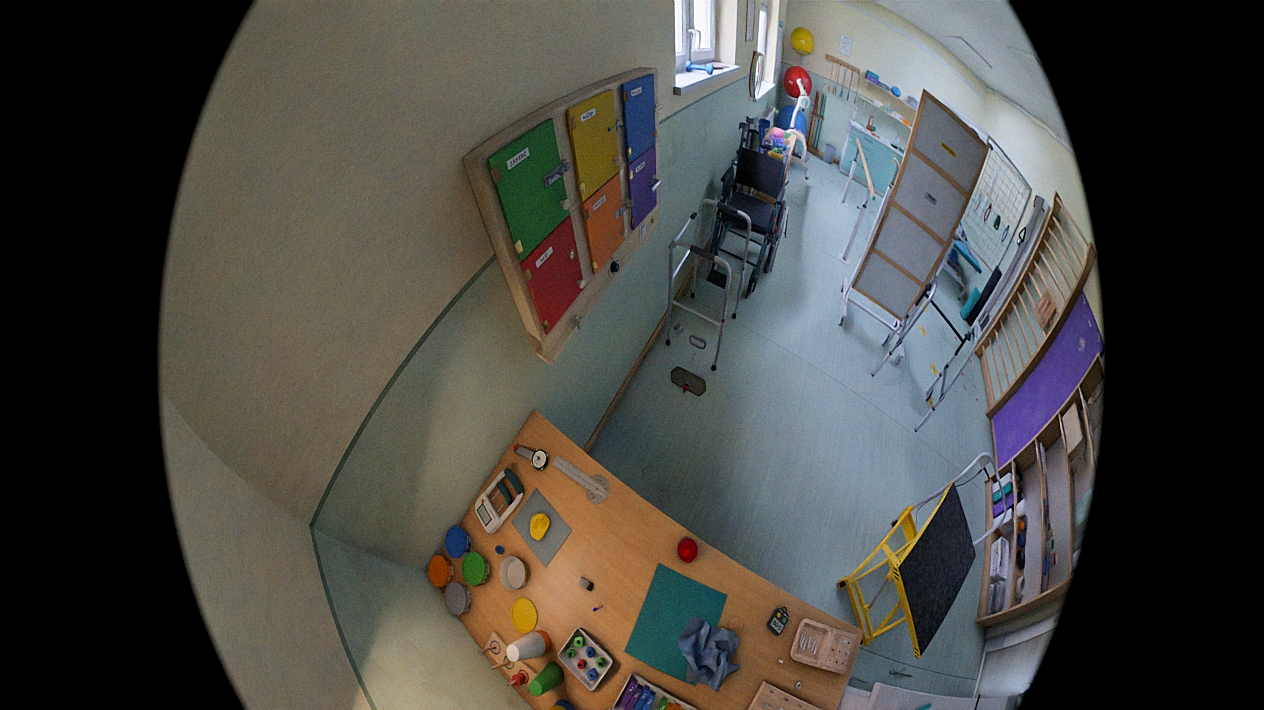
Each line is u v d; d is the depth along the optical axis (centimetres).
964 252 186.6
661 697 62.5
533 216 70.4
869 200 341.2
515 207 64.1
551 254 82.1
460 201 58.9
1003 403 114.8
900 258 161.2
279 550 20.2
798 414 182.6
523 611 77.5
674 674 66.1
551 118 61.8
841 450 164.8
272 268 21.1
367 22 19.1
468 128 52.2
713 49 169.3
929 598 59.7
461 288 68.7
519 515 94.8
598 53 73.9
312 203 26.1
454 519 90.7
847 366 196.8
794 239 281.0
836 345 207.9
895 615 99.6
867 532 133.7
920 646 50.3
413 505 71.0
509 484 101.1
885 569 117.8
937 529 73.7
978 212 178.8
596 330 142.4
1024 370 80.3
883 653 89.9
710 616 74.3
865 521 137.5
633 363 202.9
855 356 200.6
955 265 218.3
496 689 57.7
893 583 111.1
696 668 61.1
